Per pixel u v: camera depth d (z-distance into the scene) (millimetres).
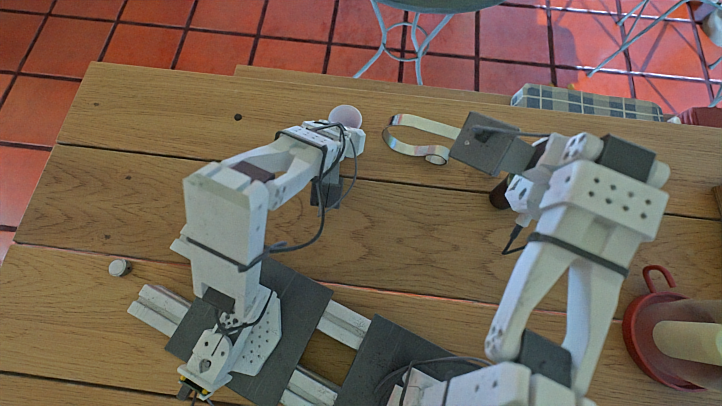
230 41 1537
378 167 517
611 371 429
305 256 474
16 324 445
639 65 1501
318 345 438
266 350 379
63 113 1417
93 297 456
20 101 1434
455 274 467
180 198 501
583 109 832
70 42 1533
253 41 1539
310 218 491
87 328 443
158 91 559
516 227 298
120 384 423
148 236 483
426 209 496
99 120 541
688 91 1458
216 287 268
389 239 482
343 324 414
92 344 437
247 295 266
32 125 1398
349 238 482
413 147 521
